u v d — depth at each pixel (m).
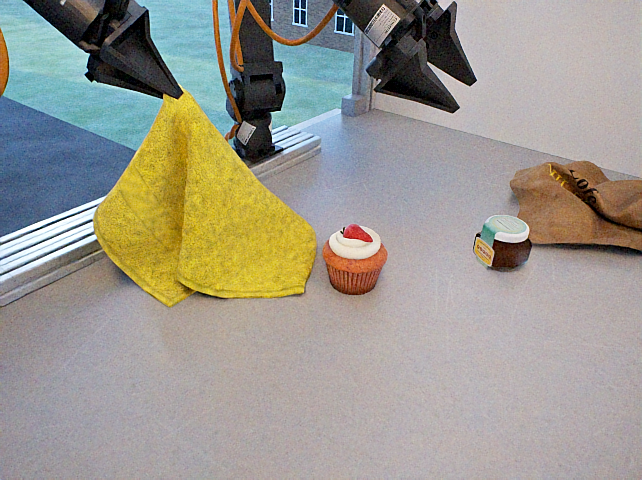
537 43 0.939
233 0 0.756
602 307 0.622
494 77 1.008
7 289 0.592
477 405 0.494
